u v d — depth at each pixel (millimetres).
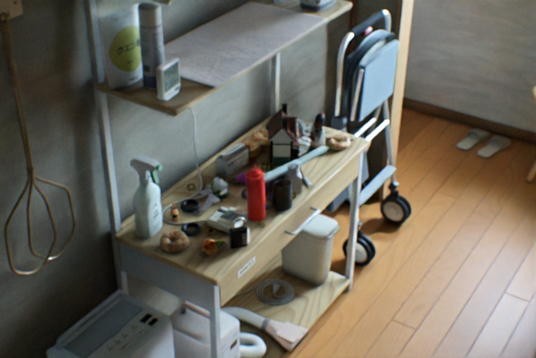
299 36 2369
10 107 1924
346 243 3304
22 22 1878
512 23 4006
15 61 1895
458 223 3596
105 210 2359
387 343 2941
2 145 1939
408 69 4463
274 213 2449
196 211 2452
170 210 2437
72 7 2001
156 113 2431
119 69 2042
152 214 2308
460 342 2945
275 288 3086
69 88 2078
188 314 2559
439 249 3431
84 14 2044
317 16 2522
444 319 3052
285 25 2445
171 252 2281
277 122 2654
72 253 2288
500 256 3389
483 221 3610
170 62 1991
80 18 2036
